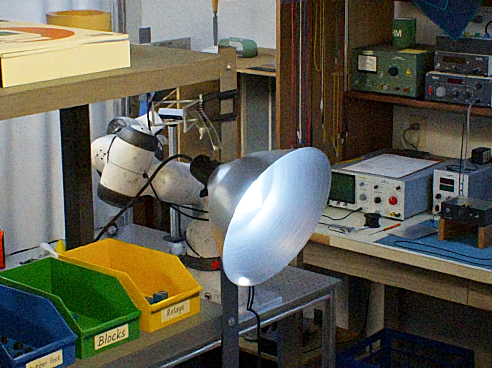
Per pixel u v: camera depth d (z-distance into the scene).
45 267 1.691
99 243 1.768
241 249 1.588
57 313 1.511
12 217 3.714
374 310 4.453
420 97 3.826
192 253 3.179
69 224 1.881
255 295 3.277
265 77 4.361
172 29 4.876
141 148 2.860
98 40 1.450
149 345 1.565
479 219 3.439
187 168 2.966
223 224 1.465
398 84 3.817
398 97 3.830
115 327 1.555
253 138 4.461
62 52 1.411
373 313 4.459
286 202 1.616
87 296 1.653
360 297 4.409
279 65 3.655
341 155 3.994
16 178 3.702
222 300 1.668
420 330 4.327
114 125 3.253
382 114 4.144
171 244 3.651
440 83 3.710
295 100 3.744
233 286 1.679
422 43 4.066
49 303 1.517
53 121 3.780
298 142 3.793
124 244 1.761
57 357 1.484
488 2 3.828
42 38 1.447
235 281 1.529
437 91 3.704
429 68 3.819
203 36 4.766
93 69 1.455
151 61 1.550
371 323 4.475
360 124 4.047
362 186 3.799
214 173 1.561
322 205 1.608
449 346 4.076
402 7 4.102
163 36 4.920
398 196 3.716
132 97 4.414
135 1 4.940
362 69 3.904
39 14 3.655
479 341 4.164
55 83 1.379
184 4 4.802
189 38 4.741
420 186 3.774
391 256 3.467
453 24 3.621
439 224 3.527
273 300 3.239
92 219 1.876
